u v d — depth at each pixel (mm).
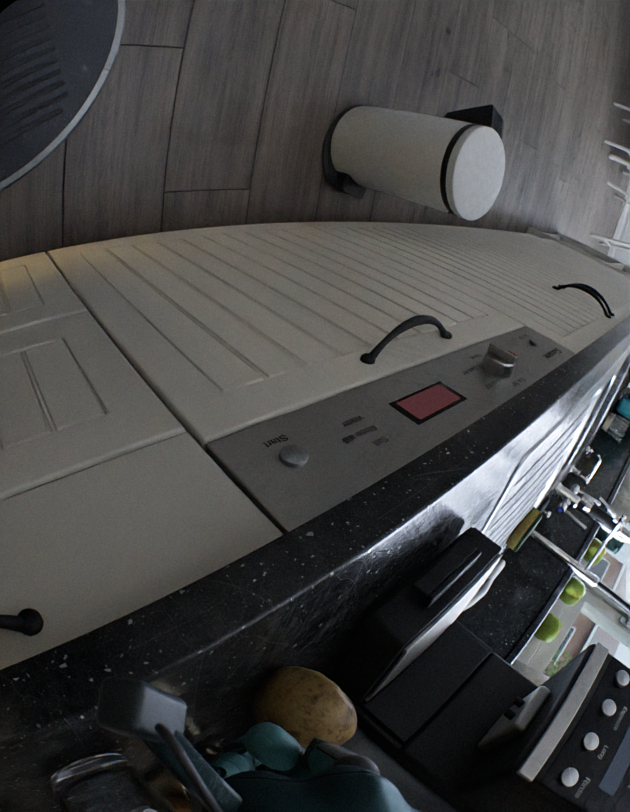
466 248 1168
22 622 181
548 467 759
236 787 109
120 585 226
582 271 1441
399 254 931
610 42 1865
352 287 688
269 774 120
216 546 265
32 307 481
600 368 641
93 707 149
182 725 113
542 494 971
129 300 528
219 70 799
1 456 279
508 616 902
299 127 1041
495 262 1102
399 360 509
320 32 878
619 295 1272
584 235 3141
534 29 1355
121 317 487
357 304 630
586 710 285
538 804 229
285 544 252
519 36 1329
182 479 305
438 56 1165
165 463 314
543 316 789
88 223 825
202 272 643
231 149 958
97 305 505
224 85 834
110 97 683
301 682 252
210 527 276
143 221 918
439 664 437
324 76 981
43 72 409
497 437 380
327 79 993
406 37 1041
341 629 330
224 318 522
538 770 241
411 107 1241
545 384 490
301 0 779
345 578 261
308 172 1152
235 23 735
